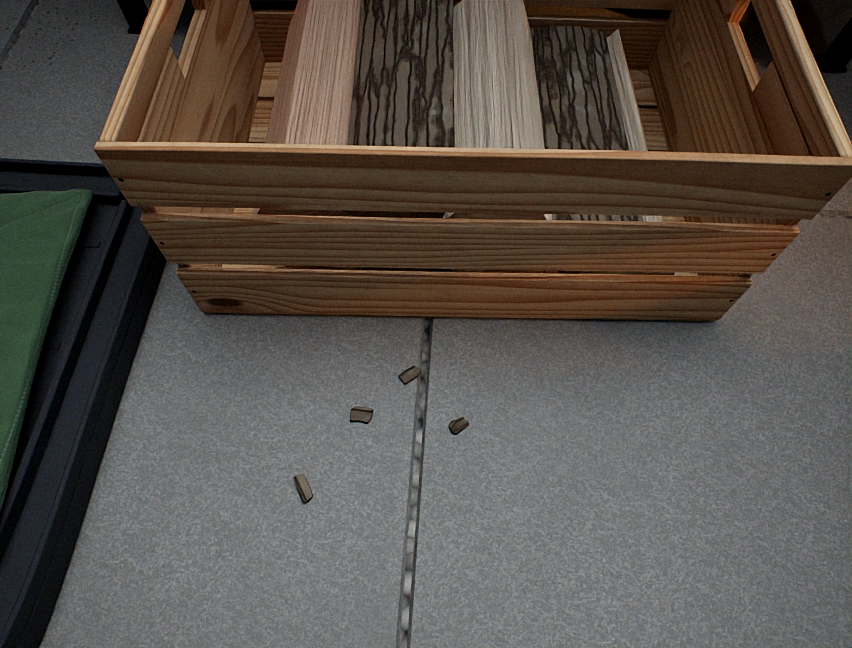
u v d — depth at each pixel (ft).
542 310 1.967
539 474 1.789
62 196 1.999
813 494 1.771
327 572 1.651
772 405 1.905
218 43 1.998
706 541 1.705
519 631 1.590
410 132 1.756
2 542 1.553
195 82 1.810
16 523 1.598
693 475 1.795
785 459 1.821
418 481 1.791
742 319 2.053
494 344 1.993
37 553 1.518
